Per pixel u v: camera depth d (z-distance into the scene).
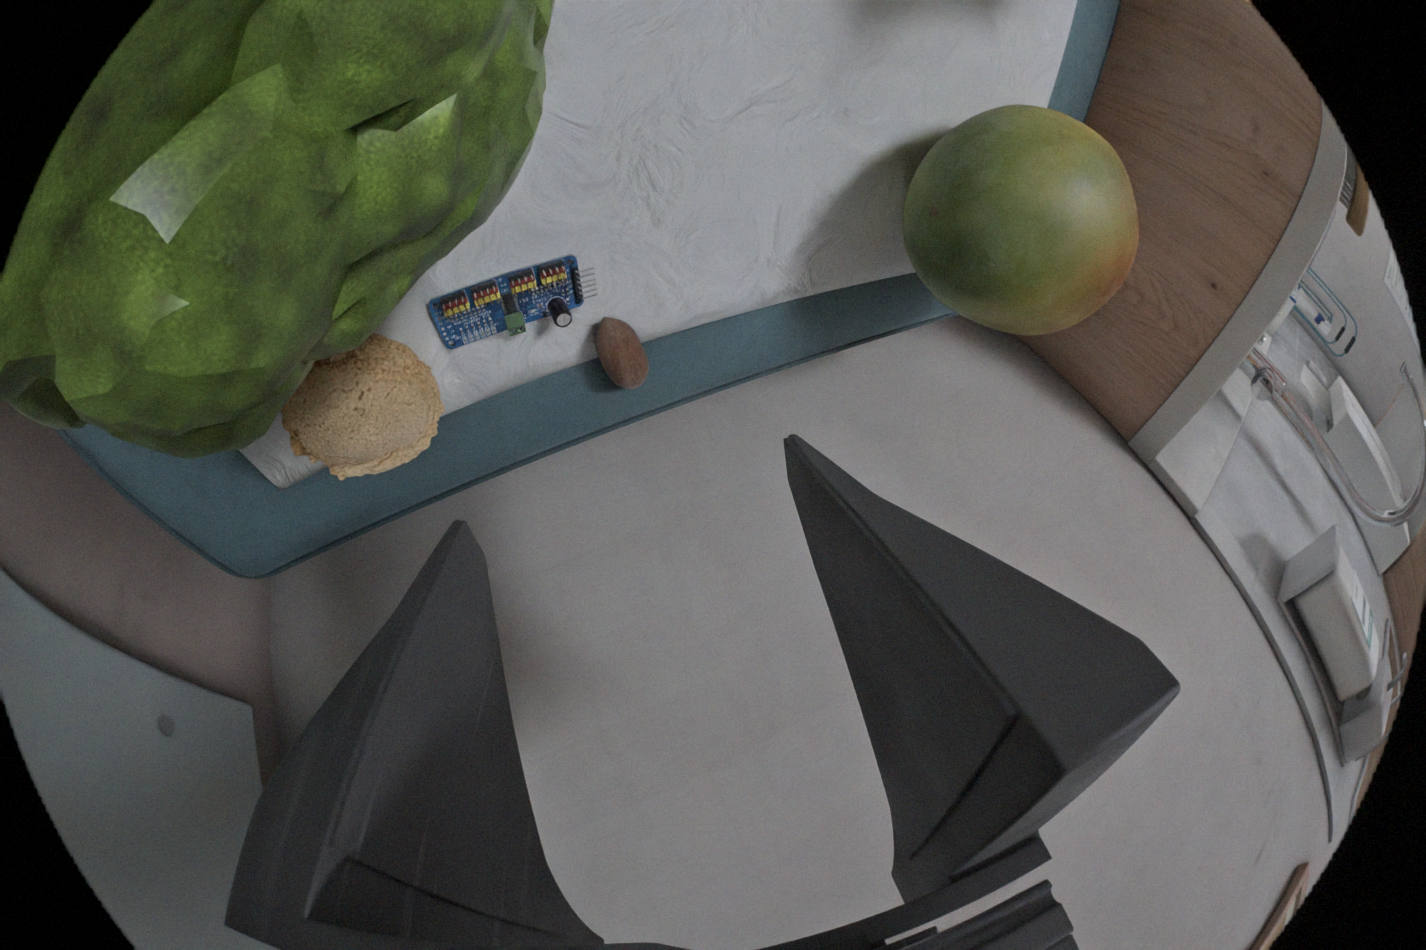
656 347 0.230
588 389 0.230
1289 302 0.472
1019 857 0.056
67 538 0.085
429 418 0.173
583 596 0.266
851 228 0.223
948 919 0.159
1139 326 0.294
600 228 0.166
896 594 0.060
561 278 0.169
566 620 0.257
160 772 0.093
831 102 0.158
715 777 0.210
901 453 0.331
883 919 0.055
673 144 0.150
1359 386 0.529
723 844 0.191
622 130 0.138
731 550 0.285
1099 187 0.130
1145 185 0.230
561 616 0.259
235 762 0.145
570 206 0.153
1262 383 0.296
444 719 0.066
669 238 0.184
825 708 0.230
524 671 0.239
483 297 0.156
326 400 0.137
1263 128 0.106
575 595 0.266
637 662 0.245
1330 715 0.147
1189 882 0.132
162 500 0.129
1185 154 0.183
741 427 0.343
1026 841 0.059
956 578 0.055
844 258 0.239
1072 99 0.194
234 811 0.126
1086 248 0.144
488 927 0.054
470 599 0.087
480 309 0.164
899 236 0.243
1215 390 0.242
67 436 0.078
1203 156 0.170
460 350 0.176
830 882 0.178
